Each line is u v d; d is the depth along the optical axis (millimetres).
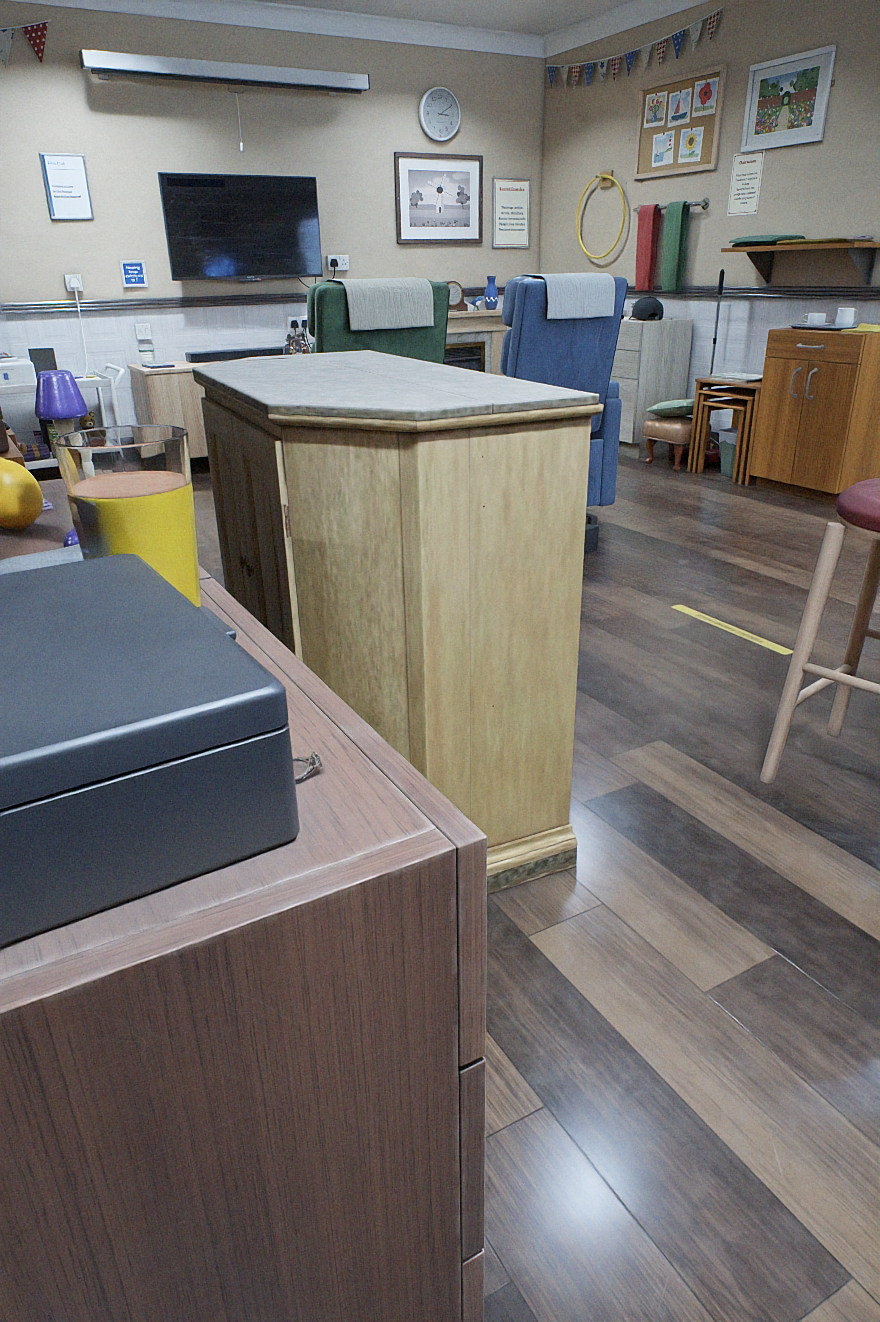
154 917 365
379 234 5787
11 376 4676
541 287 3322
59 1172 359
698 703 2398
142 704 364
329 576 1459
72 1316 392
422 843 408
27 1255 367
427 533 1361
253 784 385
